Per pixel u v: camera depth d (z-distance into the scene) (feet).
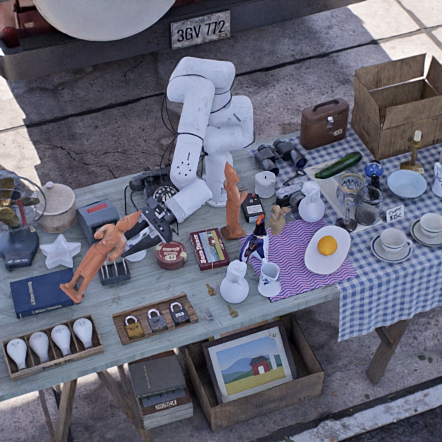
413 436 11.257
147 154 14.985
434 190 10.667
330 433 11.309
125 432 11.364
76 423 11.465
